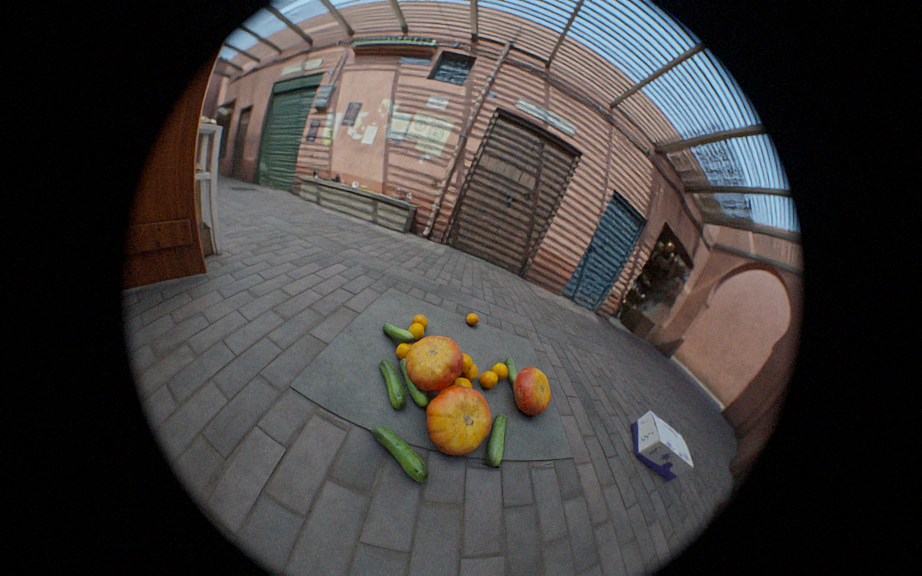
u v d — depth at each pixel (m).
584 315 2.246
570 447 0.394
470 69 1.364
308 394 0.287
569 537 0.133
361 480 0.194
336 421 0.276
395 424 0.336
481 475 0.281
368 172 2.081
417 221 2.366
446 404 0.338
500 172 2.087
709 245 1.758
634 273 2.385
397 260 1.286
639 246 2.172
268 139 1.688
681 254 2.255
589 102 1.347
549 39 0.773
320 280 0.676
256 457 0.111
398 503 0.180
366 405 0.345
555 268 2.502
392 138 1.861
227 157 1.569
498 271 2.374
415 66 1.329
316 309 0.529
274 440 0.162
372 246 1.347
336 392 0.333
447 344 0.466
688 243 1.920
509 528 0.168
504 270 2.602
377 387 0.404
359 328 0.560
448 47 1.164
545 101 1.482
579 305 2.793
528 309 1.459
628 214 2.061
